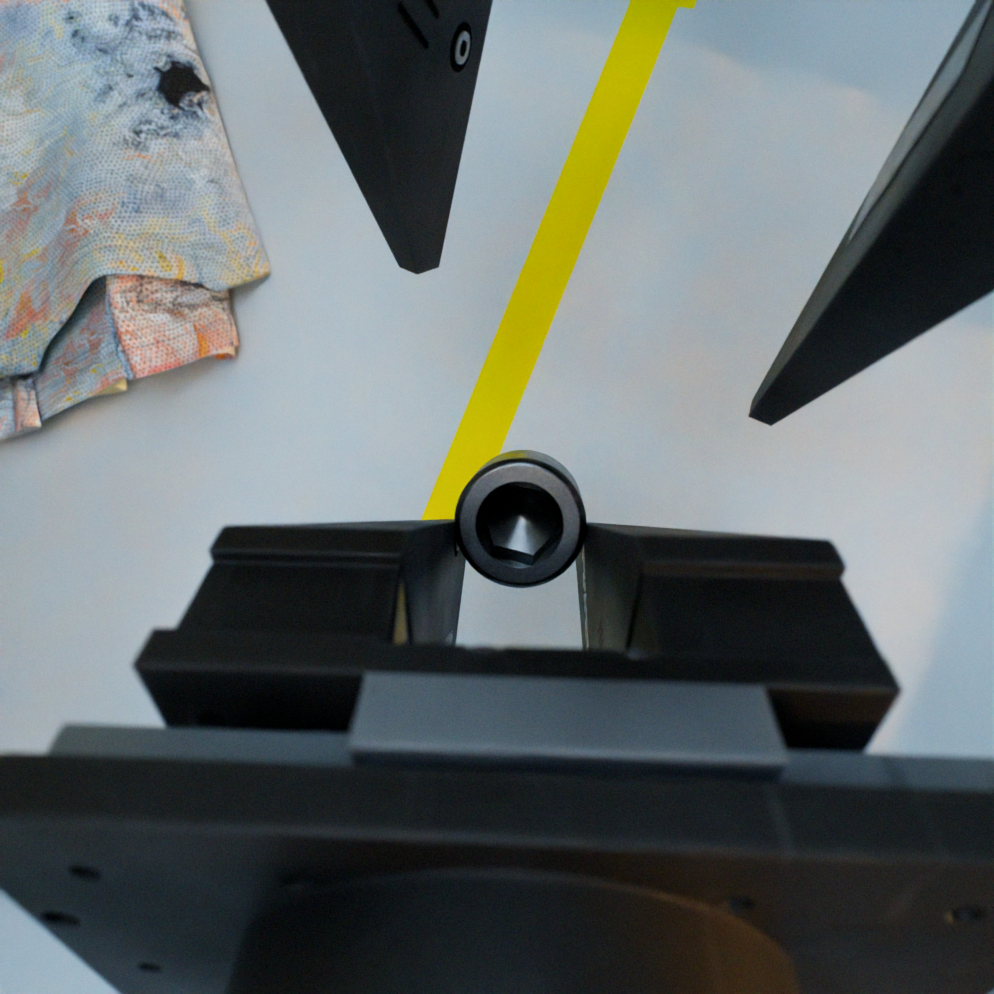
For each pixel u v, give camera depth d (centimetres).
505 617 27.4
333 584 8.0
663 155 28.8
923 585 24.0
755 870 5.3
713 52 28.9
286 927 6.0
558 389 28.3
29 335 32.0
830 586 7.9
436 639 11.8
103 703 31.2
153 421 32.9
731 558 8.0
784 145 27.6
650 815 5.4
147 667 6.7
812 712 6.6
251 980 5.9
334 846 5.4
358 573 8.2
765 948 6.1
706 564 8.0
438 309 30.2
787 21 28.3
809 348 10.9
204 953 7.2
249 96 34.6
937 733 23.2
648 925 5.4
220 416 32.1
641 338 27.8
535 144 30.3
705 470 26.4
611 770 6.0
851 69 27.4
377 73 10.7
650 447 27.0
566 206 29.4
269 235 33.0
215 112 34.0
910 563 24.2
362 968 5.2
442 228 15.3
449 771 5.7
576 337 28.5
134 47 33.1
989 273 8.2
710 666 6.6
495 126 30.9
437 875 5.6
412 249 14.4
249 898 6.2
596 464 27.4
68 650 32.1
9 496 34.4
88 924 6.9
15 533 33.9
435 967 5.1
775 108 27.9
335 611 7.7
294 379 31.4
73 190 30.6
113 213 30.5
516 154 30.4
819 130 27.3
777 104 27.9
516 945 5.1
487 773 5.7
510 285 29.5
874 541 24.6
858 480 25.0
